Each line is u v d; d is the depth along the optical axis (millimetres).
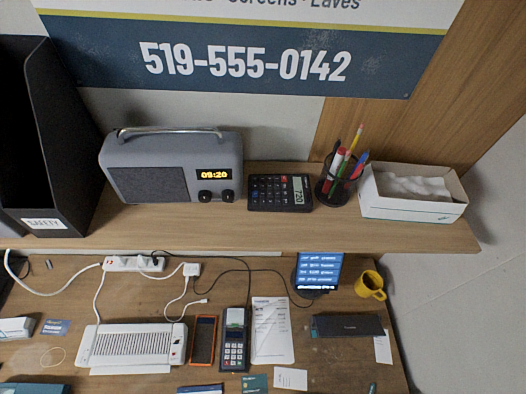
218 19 438
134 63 493
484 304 682
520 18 445
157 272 1101
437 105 577
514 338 605
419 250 575
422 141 658
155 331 916
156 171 497
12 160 480
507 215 627
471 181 729
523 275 589
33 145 528
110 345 888
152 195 553
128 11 427
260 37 460
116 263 1083
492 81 534
